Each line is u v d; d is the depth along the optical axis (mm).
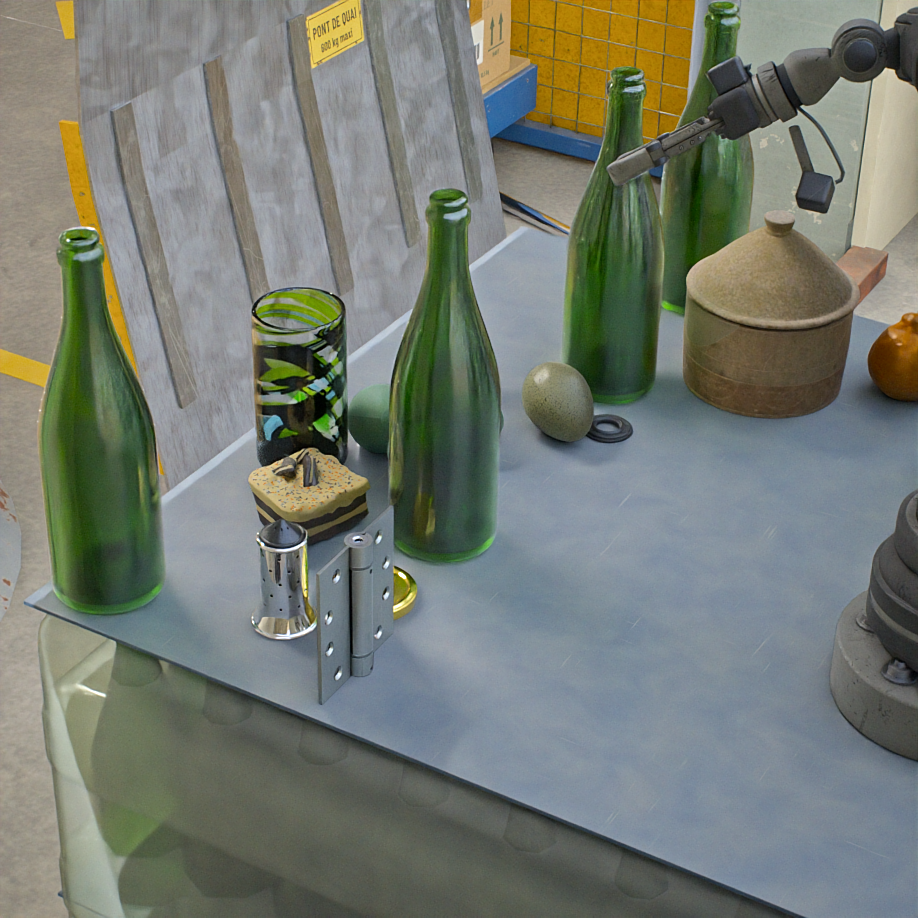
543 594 1572
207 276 2980
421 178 3436
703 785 1386
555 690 1471
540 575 1594
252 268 3059
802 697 1470
